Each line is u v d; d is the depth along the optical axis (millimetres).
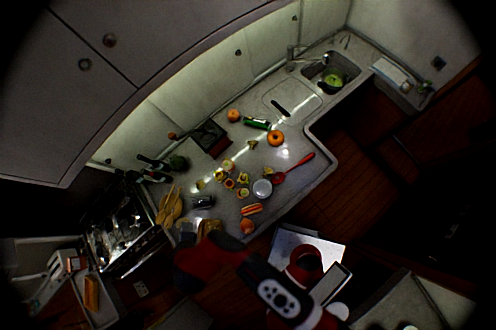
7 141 252
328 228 1659
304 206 1757
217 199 991
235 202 968
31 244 713
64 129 377
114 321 885
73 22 217
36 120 293
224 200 982
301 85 1066
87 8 216
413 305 632
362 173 1713
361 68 1019
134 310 1652
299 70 1097
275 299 307
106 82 384
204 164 1056
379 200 1612
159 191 1074
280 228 1040
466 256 444
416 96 898
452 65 635
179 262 387
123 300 1029
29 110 263
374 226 1541
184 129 1057
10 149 269
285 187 938
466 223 532
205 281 369
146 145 958
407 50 846
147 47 390
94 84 361
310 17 856
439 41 615
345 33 1118
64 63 265
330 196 1729
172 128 1005
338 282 469
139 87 474
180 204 1014
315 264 661
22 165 323
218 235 393
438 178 1080
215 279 1737
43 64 228
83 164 517
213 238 385
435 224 775
